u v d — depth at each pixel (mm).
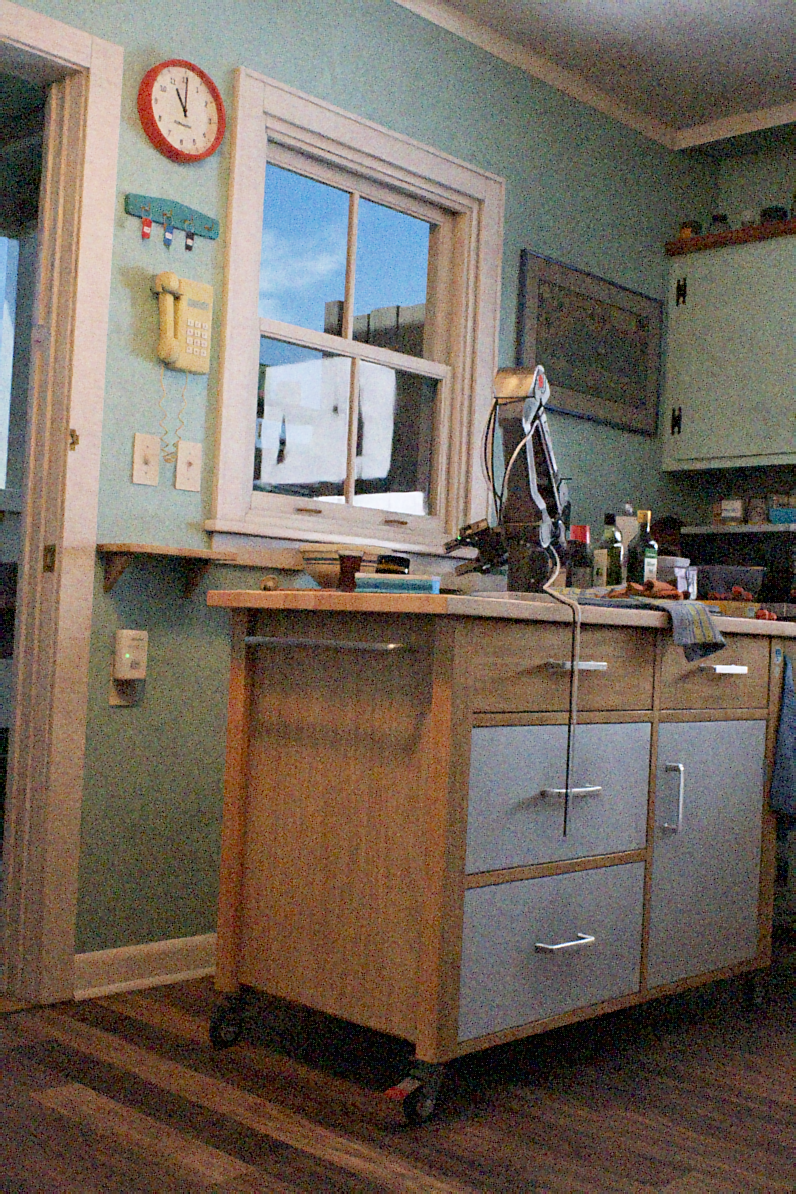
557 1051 2729
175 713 3142
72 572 2918
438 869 2288
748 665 3014
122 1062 2531
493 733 2375
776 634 3044
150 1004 2930
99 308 2958
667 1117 2370
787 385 4273
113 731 3019
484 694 2356
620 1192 2032
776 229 4312
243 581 3284
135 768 3063
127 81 3019
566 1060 2673
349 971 2453
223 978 2664
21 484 5054
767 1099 2486
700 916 2883
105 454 2994
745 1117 2385
